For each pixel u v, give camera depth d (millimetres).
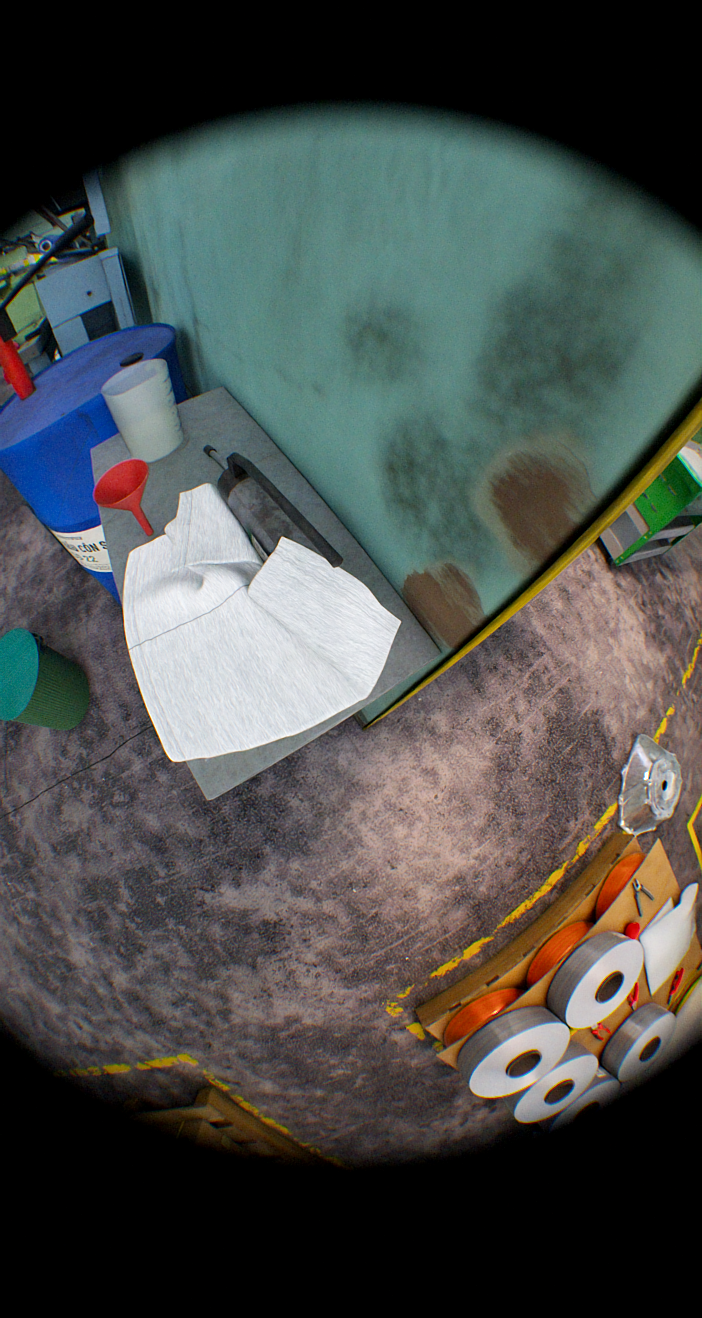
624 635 1377
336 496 409
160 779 983
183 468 449
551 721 1188
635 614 1437
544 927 812
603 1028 426
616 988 440
